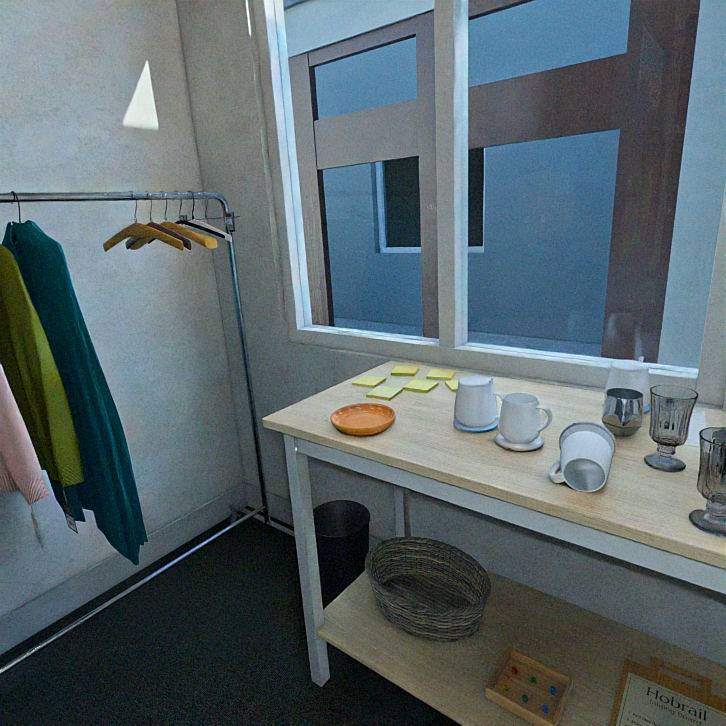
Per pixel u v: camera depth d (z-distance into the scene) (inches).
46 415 49.13
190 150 81.25
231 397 94.65
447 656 54.07
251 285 82.86
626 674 50.57
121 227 74.20
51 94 64.85
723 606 51.17
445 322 63.55
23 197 51.55
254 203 77.24
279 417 51.23
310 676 62.47
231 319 88.64
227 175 79.28
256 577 80.37
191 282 84.64
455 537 70.52
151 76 74.69
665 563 31.79
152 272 78.94
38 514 70.47
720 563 28.31
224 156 78.53
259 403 90.23
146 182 76.25
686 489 34.43
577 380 55.28
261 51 69.96
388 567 65.44
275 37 69.58
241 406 93.92
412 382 58.19
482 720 47.11
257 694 60.53
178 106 78.64
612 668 51.53
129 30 71.35
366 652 55.17
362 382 59.24
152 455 83.25
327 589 74.52
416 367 63.69
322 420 49.82
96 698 61.28
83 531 75.83
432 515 72.05
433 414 49.63
